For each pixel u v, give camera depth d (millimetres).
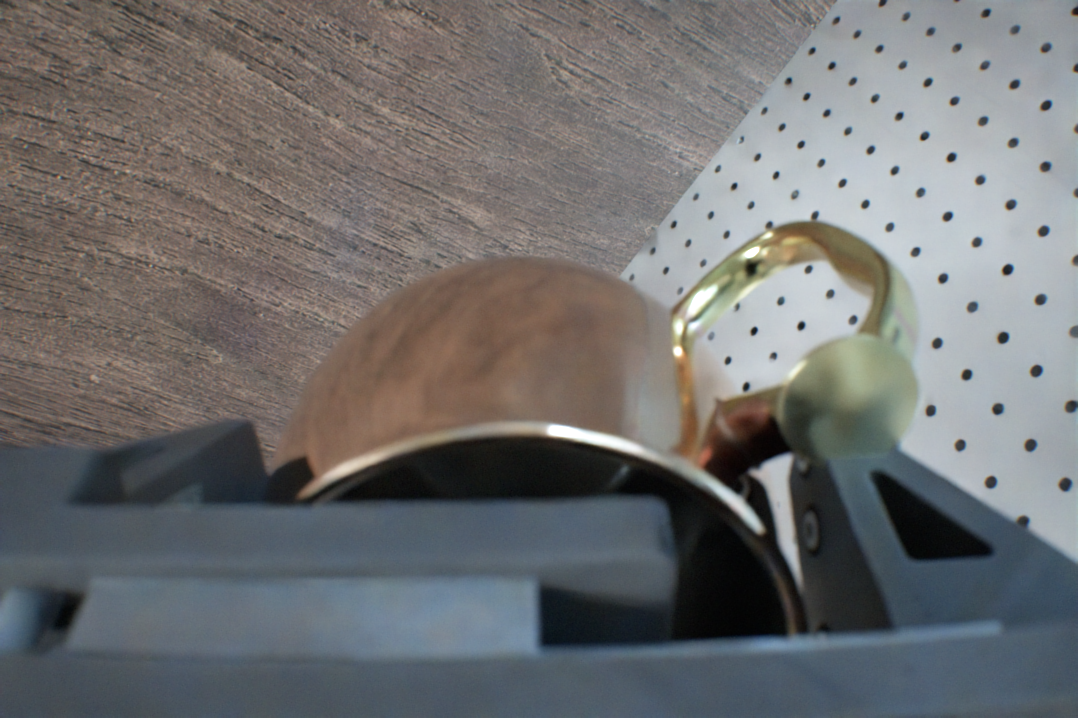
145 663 65
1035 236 407
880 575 103
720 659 65
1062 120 409
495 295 140
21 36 418
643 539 76
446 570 74
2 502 79
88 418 590
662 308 157
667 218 632
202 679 64
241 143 499
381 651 69
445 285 149
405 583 75
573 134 566
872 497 115
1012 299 408
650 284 626
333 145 519
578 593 77
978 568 103
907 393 119
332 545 75
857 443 122
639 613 79
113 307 541
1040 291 397
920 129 478
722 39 552
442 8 485
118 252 518
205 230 528
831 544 120
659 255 628
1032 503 373
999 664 64
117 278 529
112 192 492
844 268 146
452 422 111
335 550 75
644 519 77
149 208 506
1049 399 380
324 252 566
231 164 506
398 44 491
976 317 421
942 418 421
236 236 538
